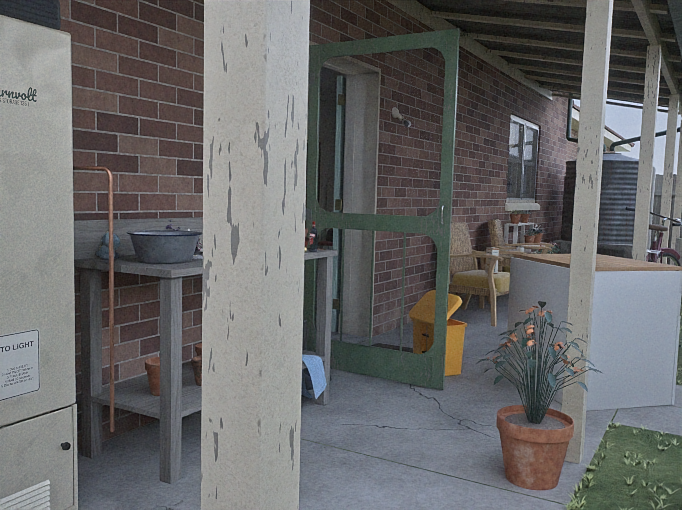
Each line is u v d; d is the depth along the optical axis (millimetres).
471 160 7029
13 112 1918
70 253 2120
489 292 5839
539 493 2553
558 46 5905
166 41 3112
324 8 4291
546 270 3812
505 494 2536
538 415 2626
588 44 2714
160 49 3083
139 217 3044
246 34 729
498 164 7891
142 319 3105
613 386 3592
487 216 7661
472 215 7188
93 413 2758
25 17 1952
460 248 6302
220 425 789
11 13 1913
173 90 3174
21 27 1921
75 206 2737
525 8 5072
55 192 2057
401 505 2422
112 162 2887
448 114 3703
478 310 6627
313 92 4170
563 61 6661
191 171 3321
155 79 3069
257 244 742
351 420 3312
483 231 7570
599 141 2719
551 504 2464
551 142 10238
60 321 2106
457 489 2567
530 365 2437
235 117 745
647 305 3598
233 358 771
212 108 761
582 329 2804
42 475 2090
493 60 7307
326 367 3527
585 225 2769
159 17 3064
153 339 3176
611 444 3090
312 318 4293
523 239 8884
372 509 2385
